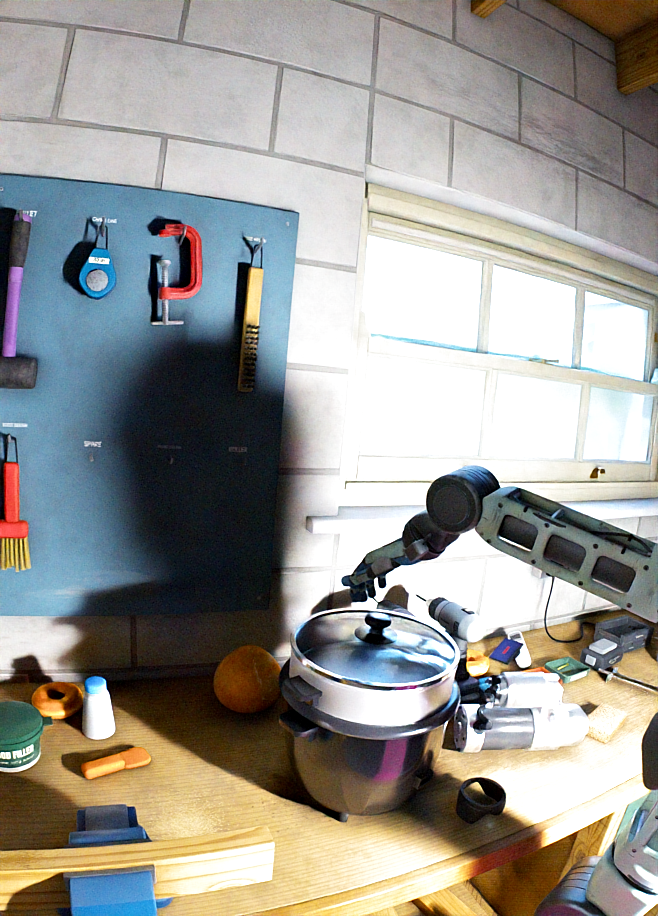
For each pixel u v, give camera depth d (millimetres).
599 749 900
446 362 1398
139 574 1046
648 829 493
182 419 1042
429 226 1384
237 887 580
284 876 607
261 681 976
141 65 926
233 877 520
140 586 1050
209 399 1056
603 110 1377
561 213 1348
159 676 1103
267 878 537
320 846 668
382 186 1244
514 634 1353
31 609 973
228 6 965
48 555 976
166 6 921
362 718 675
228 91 997
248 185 1042
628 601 523
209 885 510
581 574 556
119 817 584
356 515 1222
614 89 1389
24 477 943
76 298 939
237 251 1037
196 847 511
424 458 1404
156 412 1021
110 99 917
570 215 1361
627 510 1528
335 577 1228
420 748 696
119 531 1022
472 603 1390
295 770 753
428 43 1143
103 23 883
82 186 912
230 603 1125
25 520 952
